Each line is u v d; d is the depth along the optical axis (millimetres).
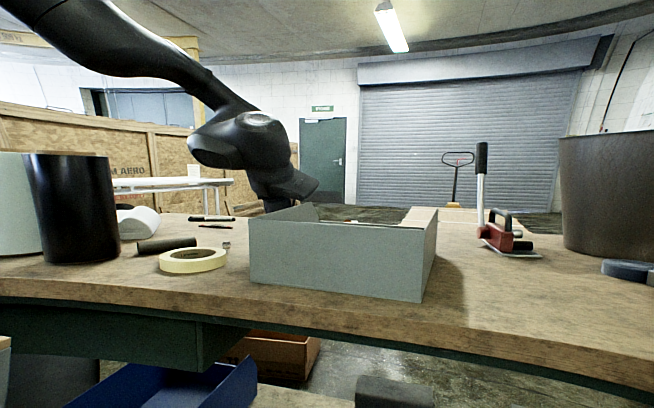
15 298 707
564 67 5659
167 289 576
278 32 5434
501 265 718
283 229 567
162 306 582
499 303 533
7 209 740
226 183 2621
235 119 619
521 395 1510
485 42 5975
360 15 4798
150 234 918
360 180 7057
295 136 7288
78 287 619
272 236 575
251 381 1192
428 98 6466
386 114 6706
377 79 6362
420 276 516
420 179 6746
